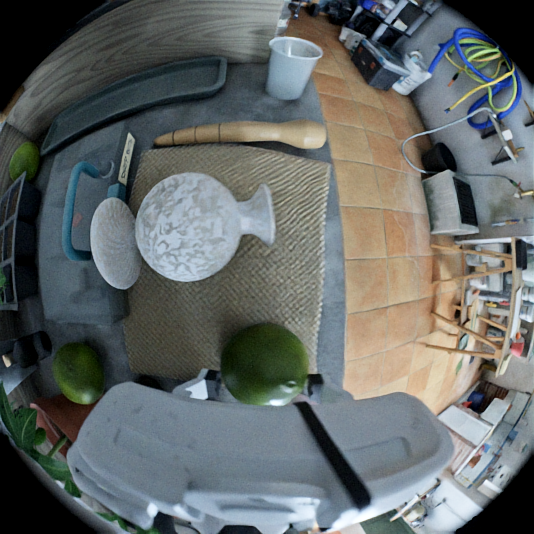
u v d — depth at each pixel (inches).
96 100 5.31
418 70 31.61
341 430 2.96
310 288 7.62
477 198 38.02
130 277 5.24
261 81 7.20
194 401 3.67
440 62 23.82
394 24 21.54
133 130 6.32
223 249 4.83
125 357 6.55
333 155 43.50
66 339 5.89
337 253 7.87
